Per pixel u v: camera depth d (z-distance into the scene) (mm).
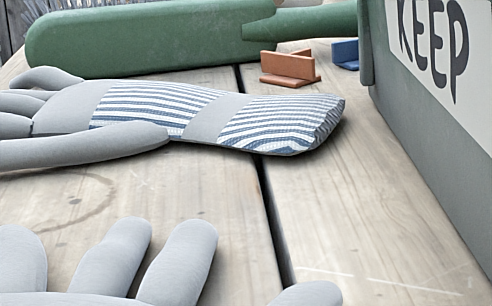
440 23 288
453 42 274
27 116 481
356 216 348
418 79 344
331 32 634
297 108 449
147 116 453
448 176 317
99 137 429
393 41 389
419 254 310
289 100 466
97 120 454
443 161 322
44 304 243
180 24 608
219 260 318
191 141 444
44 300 246
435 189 346
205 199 378
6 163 416
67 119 458
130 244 300
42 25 588
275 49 635
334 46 594
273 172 406
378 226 337
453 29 271
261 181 459
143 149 437
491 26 228
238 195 380
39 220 368
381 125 465
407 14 345
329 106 456
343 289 289
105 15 595
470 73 259
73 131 453
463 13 255
